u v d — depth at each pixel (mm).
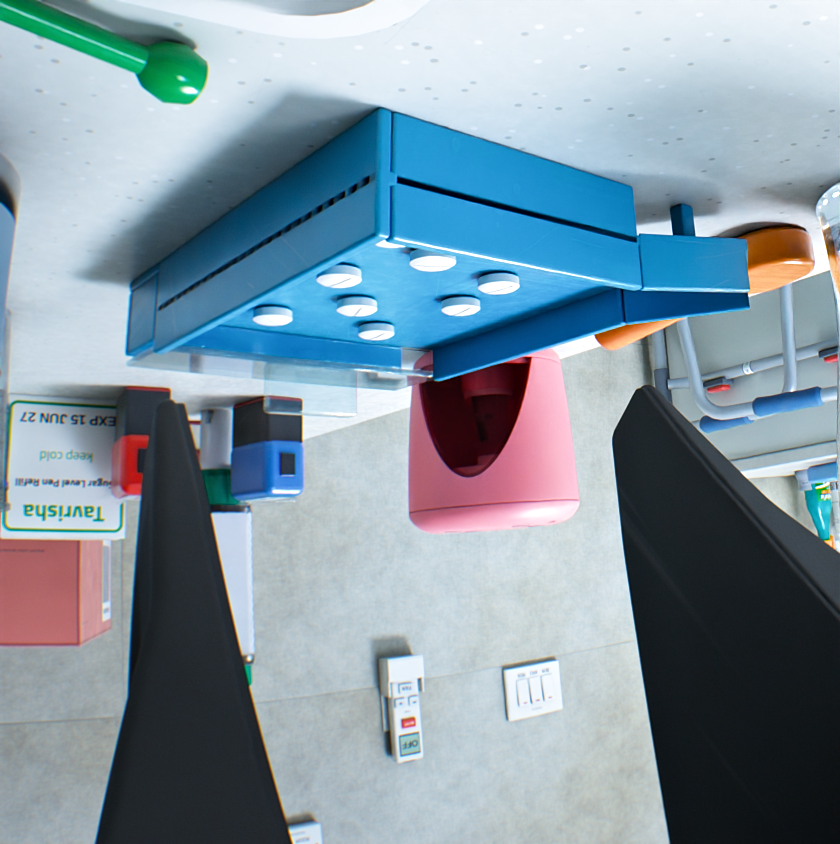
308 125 217
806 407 1588
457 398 491
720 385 1836
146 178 232
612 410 1835
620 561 1718
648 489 140
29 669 947
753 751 122
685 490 135
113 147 213
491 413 497
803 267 335
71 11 159
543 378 445
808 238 338
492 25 186
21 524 451
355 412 623
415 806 1251
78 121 198
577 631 1589
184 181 237
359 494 1380
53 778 914
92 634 732
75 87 184
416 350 458
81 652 1002
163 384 480
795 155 272
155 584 75
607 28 193
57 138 204
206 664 70
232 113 206
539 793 1410
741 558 126
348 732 1224
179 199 248
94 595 758
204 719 66
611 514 1742
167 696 66
